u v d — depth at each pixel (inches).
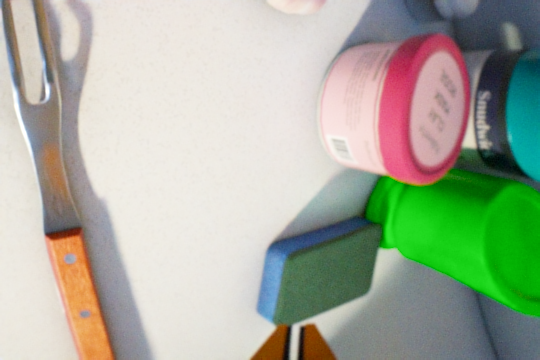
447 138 8.43
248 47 10.77
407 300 11.98
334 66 11.05
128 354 9.36
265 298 9.94
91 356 8.47
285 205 10.74
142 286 9.64
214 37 10.56
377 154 8.86
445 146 8.40
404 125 7.92
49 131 9.07
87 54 9.80
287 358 3.48
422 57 8.21
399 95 8.09
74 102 9.64
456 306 12.60
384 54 9.45
